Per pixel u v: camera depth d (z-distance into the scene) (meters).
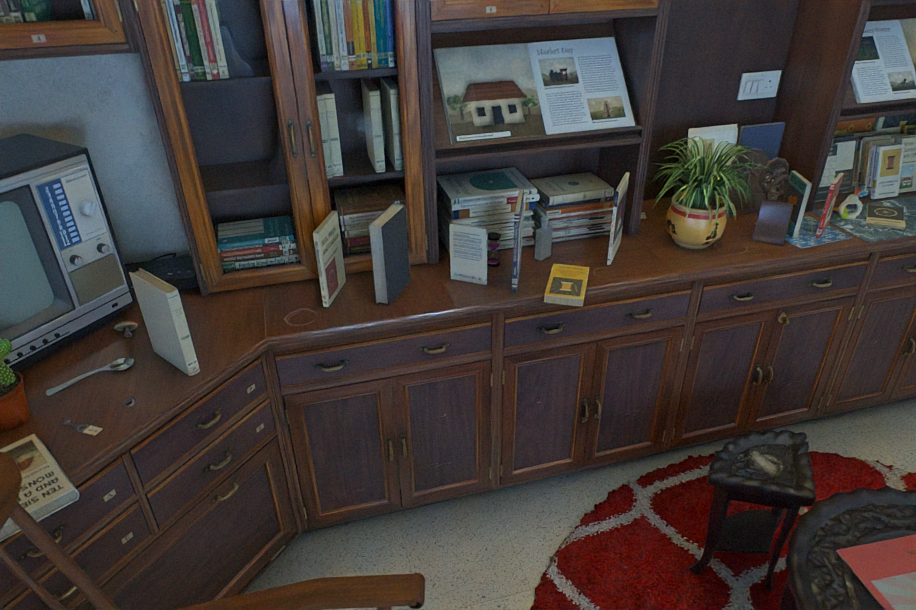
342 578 1.246
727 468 1.829
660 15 1.790
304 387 1.807
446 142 1.849
